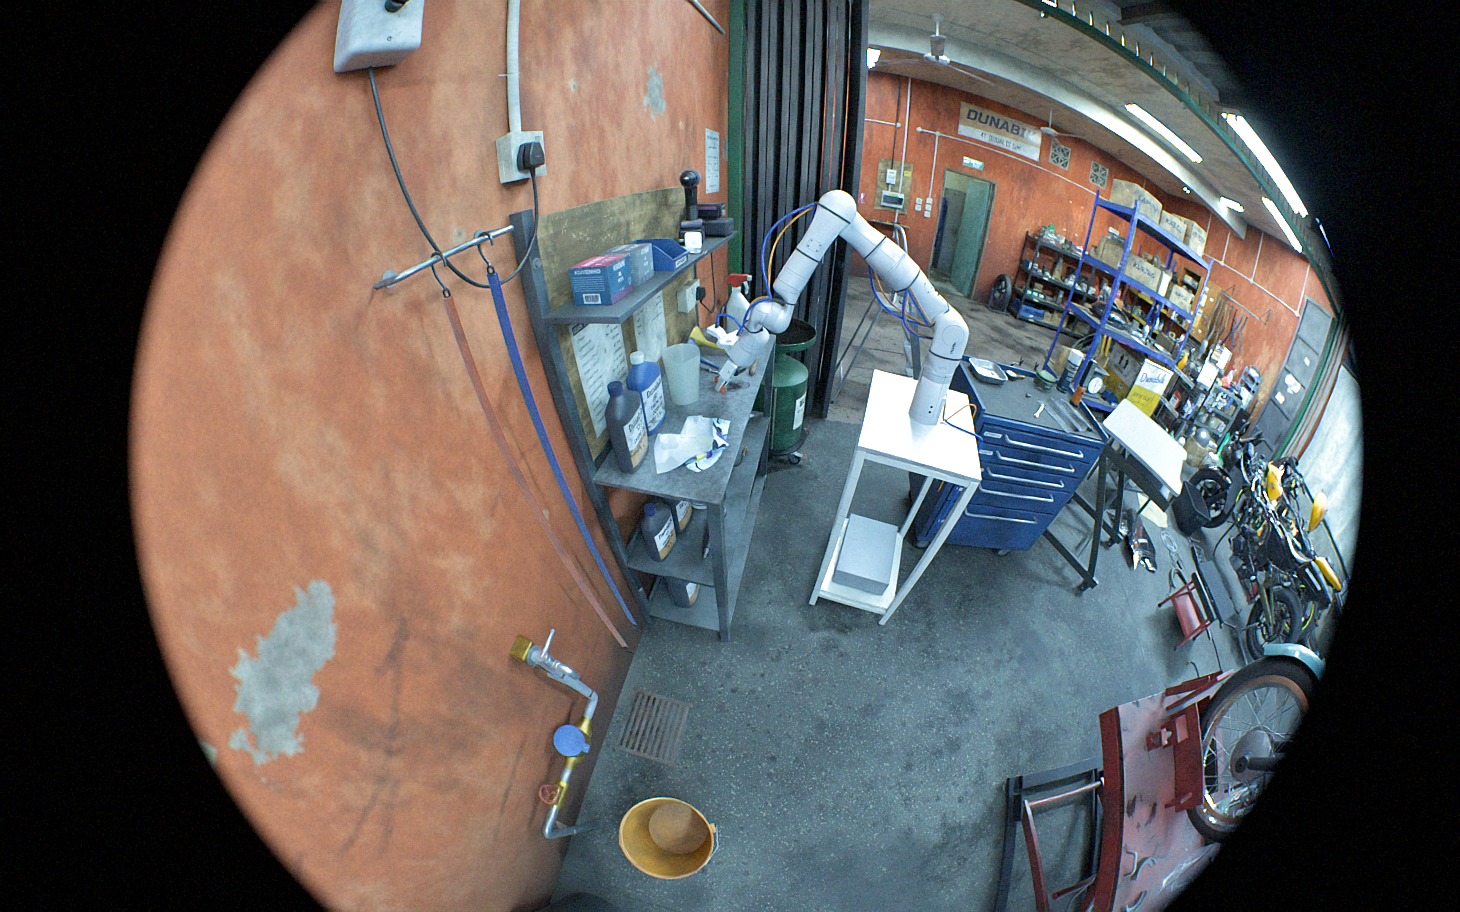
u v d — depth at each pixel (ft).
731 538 4.062
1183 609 3.569
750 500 6.112
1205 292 7.035
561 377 2.284
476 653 1.723
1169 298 5.207
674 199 3.369
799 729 3.792
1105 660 3.718
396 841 0.608
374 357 1.007
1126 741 1.380
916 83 10.500
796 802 3.076
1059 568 5.242
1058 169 10.755
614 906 1.864
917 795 2.968
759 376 4.070
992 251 15.017
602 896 1.947
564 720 2.715
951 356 2.824
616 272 1.982
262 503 0.518
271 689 0.369
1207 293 6.912
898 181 14.150
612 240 2.501
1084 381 3.845
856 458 3.184
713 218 3.618
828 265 6.165
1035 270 13.824
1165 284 5.078
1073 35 2.388
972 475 2.824
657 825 2.794
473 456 1.718
